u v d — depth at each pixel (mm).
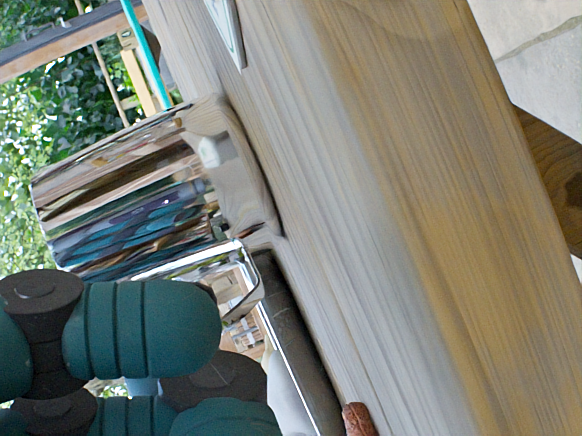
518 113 527
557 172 531
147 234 356
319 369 503
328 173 208
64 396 213
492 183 163
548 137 530
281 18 181
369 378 315
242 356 232
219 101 374
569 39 1431
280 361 537
